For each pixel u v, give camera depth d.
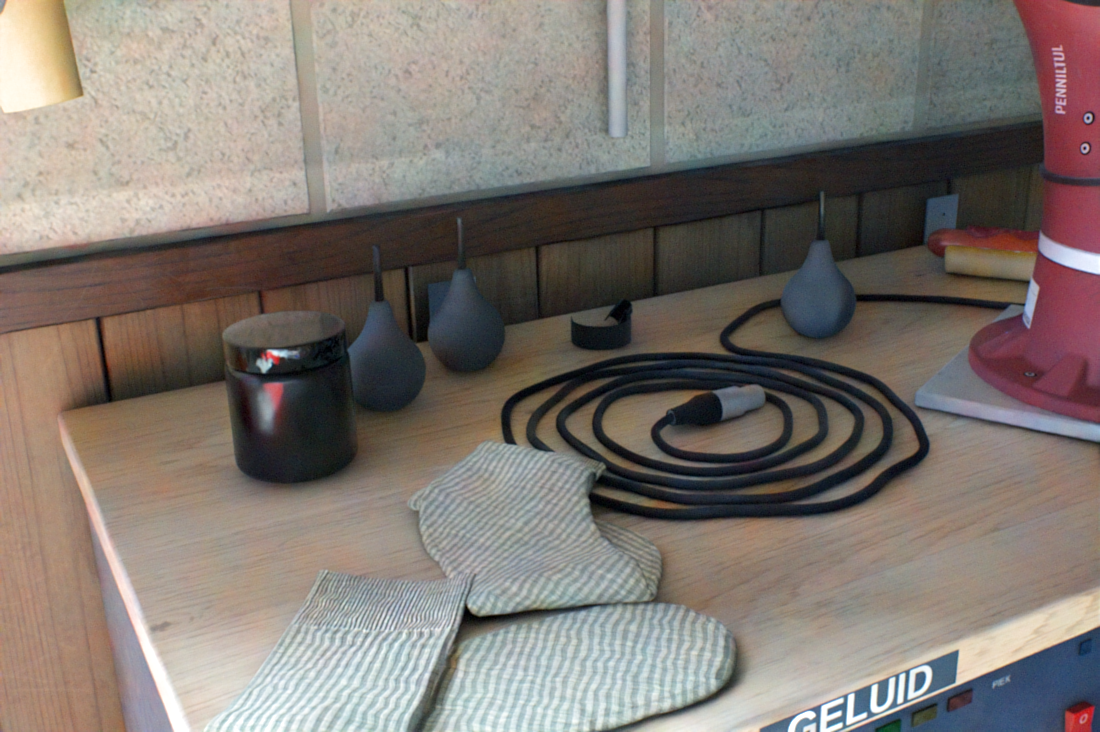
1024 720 0.630
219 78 0.822
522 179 0.956
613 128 0.964
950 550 0.598
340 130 0.873
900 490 0.662
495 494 0.642
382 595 0.565
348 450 0.703
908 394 0.795
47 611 0.865
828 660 0.512
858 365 0.849
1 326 0.784
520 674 0.501
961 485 0.666
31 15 0.658
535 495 0.631
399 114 0.891
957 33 1.130
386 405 0.781
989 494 0.654
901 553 0.597
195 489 0.691
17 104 0.673
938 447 0.714
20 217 0.788
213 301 0.857
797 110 1.068
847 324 0.903
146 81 0.800
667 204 1.007
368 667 0.502
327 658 0.515
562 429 0.743
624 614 0.540
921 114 1.142
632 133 0.992
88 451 0.747
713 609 0.553
